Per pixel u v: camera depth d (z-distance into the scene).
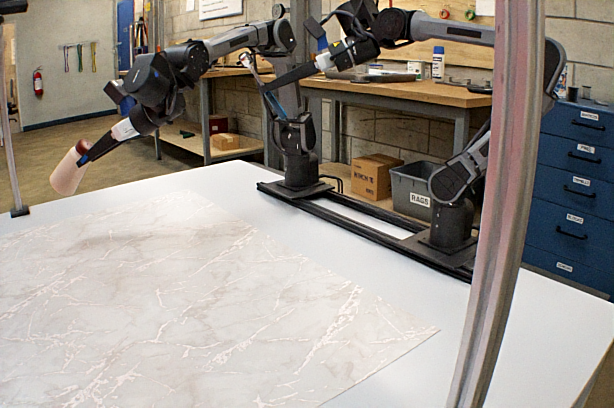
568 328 0.587
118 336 0.585
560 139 1.573
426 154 2.738
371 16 0.772
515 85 0.192
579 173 1.538
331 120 3.211
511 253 0.216
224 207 1.094
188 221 1.003
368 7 0.775
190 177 1.336
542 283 0.721
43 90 6.716
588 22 1.741
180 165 4.183
